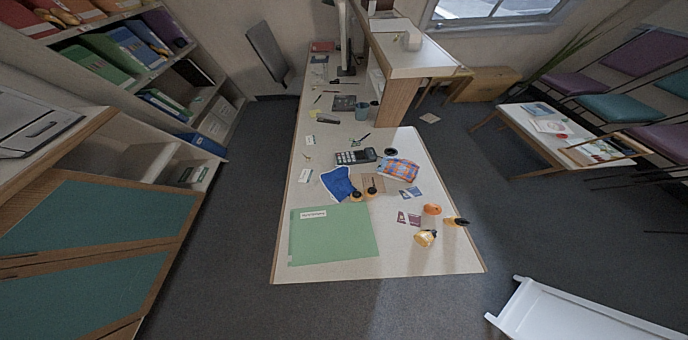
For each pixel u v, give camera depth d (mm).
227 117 1696
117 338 716
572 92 1338
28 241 539
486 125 1718
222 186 1367
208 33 1348
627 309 844
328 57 1239
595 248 1013
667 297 867
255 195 1307
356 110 710
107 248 712
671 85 1102
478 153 1495
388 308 875
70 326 602
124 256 762
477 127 1562
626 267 951
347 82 988
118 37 900
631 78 1321
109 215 726
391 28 626
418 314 858
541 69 1707
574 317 638
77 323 618
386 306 880
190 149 1226
